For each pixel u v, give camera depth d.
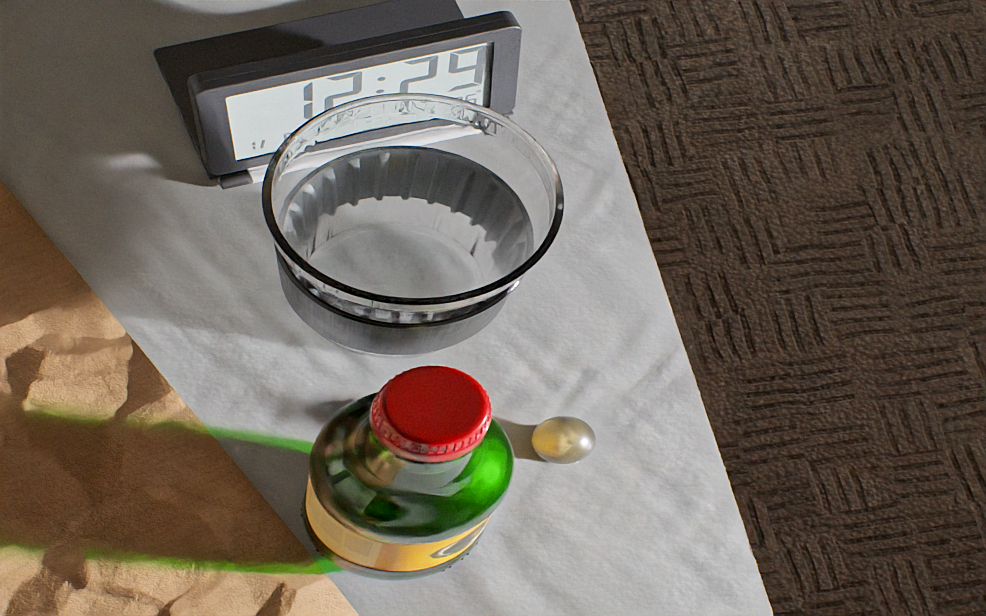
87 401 0.728
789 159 1.630
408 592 0.714
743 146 1.631
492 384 0.745
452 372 0.549
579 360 0.752
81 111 0.770
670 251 1.592
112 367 0.733
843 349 1.575
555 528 0.728
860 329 1.582
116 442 0.723
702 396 1.550
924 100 1.661
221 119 0.721
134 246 0.752
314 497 0.637
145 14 0.787
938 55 1.677
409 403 0.545
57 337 0.735
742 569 0.728
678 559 0.728
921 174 1.636
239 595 0.708
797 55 1.666
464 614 0.713
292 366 0.741
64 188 0.758
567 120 0.787
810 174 1.627
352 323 0.678
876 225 1.616
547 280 0.762
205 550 0.712
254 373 0.739
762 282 1.589
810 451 1.542
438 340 0.700
